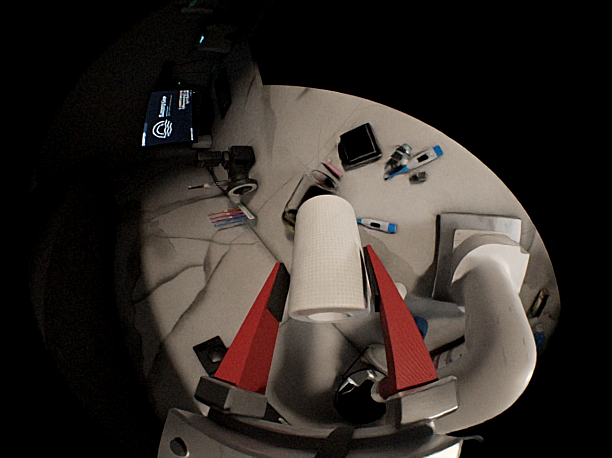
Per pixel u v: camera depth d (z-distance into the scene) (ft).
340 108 1.029
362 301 0.232
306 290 0.246
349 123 1.033
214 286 1.641
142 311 1.095
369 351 1.390
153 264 1.499
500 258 0.370
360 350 1.537
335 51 2.307
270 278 0.289
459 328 0.741
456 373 0.193
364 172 1.092
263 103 1.604
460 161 0.590
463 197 0.643
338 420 0.909
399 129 0.801
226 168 2.018
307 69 2.417
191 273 1.639
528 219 0.280
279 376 1.178
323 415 0.943
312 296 0.235
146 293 1.240
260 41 1.527
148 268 1.435
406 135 0.785
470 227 0.621
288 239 1.930
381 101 2.915
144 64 1.034
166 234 1.863
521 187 1.047
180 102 2.338
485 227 0.542
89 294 0.528
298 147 1.455
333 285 0.235
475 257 0.484
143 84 1.491
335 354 1.475
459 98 1.472
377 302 0.202
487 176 0.478
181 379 0.847
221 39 1.401
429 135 0.676
